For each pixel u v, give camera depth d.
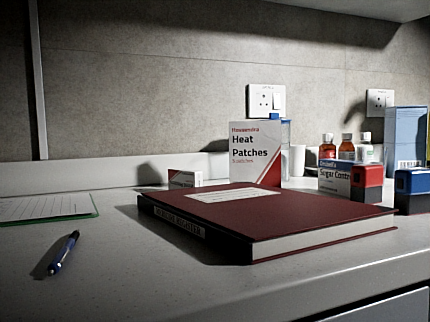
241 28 0.919
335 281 0.301
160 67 0.838
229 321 0.259
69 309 0.245
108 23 0.780
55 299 0.261
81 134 0.776
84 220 0.502
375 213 0.402
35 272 0.314
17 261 0.343
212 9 0.881
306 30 1.008
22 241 0.408
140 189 0.771
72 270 0.316
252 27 0.933
